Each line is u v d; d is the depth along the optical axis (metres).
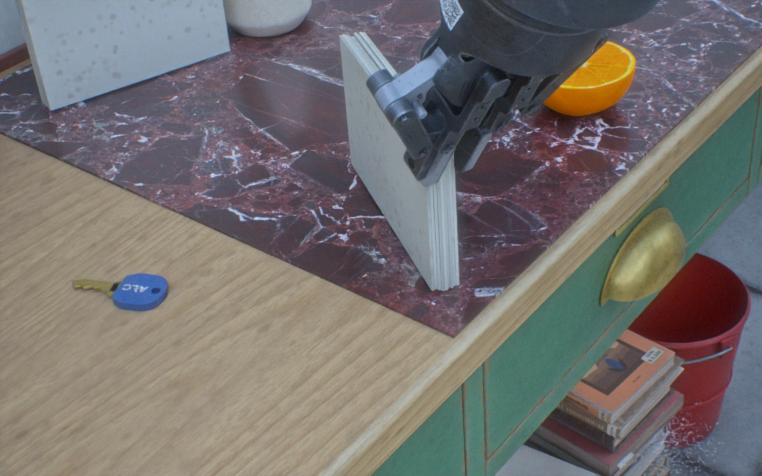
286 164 0.827
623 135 0.830
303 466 0.611
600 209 0.770
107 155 0.850
